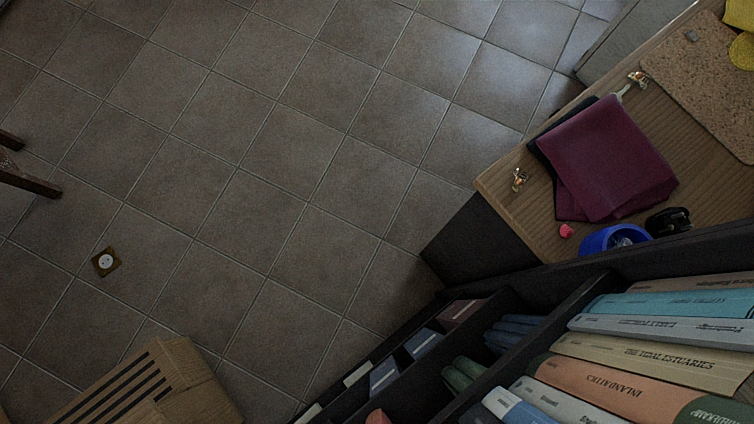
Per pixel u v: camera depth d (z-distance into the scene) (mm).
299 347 1360
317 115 1544
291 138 1524
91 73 1587
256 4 1652
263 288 1403
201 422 1078
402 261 1422
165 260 1426
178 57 1601
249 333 1371
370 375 889
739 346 191
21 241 1443
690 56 626
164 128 1535
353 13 1641
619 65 626
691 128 603
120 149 1517
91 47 1612
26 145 1522
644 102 612
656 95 615
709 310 227
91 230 1450
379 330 1371
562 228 561
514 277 613
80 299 1398
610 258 367
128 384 1128
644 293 304
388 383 668
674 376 209
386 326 1374
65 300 1397
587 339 315
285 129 1532
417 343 810
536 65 1586
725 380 182
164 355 1145
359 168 1497
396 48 1605
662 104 612
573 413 248
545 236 568
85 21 1638
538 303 596
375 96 1560
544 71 1581
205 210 1465
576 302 363
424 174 1491
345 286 1403
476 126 1531
